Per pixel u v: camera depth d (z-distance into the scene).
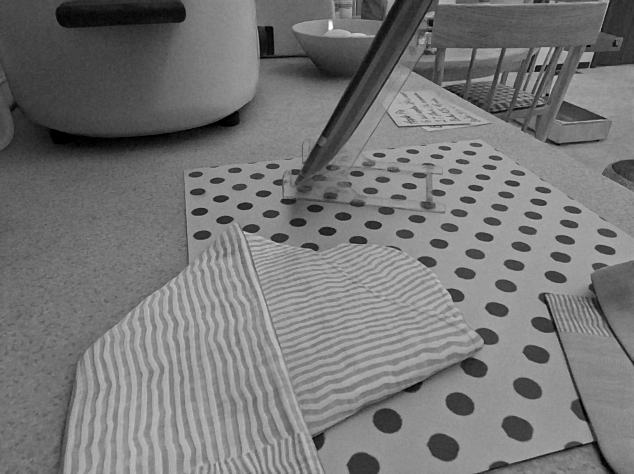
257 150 0.430
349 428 0.184
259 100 0.564
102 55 0.376
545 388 0.200
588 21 1.176
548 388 0.200
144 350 0.206
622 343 0.217
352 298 0.234
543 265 0.275
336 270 0.255
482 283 0.261
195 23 0.392
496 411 0.190
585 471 0.170
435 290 0.248
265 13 0.727
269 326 0.212
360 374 0.187
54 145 0.442
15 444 0.180
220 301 0.226
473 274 0.268
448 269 0.272
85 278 0.268
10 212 0.334
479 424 0.185
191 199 0.346
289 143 0.445
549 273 0.268
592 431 0.182
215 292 0.231
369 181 0.371
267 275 0.257
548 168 0.395
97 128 0.408
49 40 0.369
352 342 0.204
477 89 2.173
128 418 0.183
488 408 0.191
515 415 0.189
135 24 0.347
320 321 0.220
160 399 0.191
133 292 0.258
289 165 0.398
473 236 0.302
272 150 0.430
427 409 0.191
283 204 0.339
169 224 0.319
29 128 0.483
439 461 0.172
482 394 0.197
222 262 0.247
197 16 0.390
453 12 1.136
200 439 0.175
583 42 1.203
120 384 0.196
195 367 0.201
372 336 0.206
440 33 1.164
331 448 0.177
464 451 0.175
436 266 0.275
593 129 2.853
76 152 0.428
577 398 0.195
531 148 0.432
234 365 0.199
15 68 0.401
